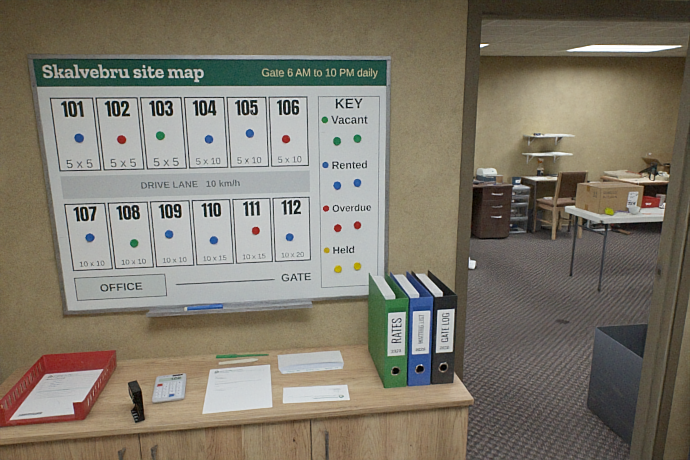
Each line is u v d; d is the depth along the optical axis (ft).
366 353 6.380
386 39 5.822
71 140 5.585
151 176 5.784
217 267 6.126
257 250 6.143
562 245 21.349
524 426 9.169
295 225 6.134
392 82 5.941
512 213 24.201
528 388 10.418
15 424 4.951
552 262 18.988
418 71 5.952
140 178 5.773
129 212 5.843
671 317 7.198
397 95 5.983
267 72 5.692
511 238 22.586
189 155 5.786
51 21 5.336
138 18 5.437
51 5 5.302
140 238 5.926
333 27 5.717
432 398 5.370
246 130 5.806
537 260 19.257
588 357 11.697
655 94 24.197
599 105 23.955
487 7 5.857
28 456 4.890
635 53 22.408
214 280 6.157
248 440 5.162
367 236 6.285
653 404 7.590
